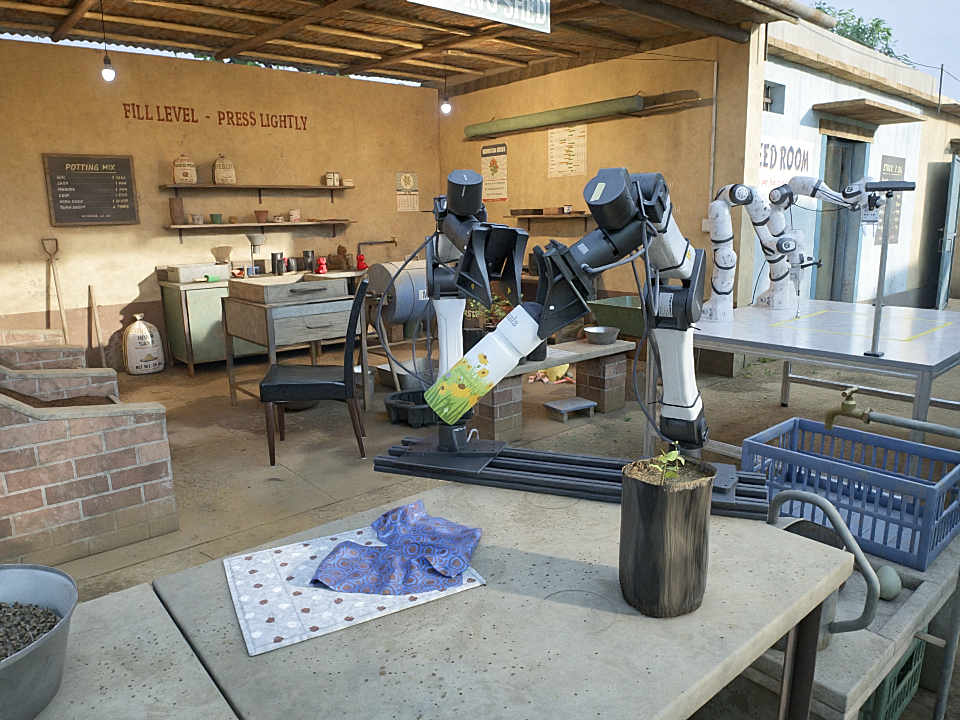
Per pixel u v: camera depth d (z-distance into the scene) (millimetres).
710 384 5203
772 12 4417
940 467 3419
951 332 3101
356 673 812
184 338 5765
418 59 6598
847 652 1298
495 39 5454
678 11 4284
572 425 4247
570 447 3858
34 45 5195
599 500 1302
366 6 4651
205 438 4105
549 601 961
